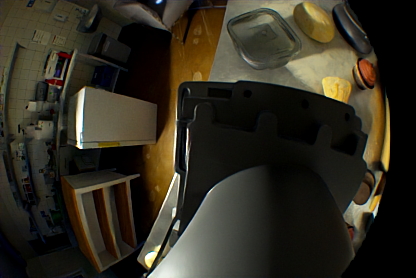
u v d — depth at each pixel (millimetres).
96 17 1308
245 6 183
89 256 995
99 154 1987
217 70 249
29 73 1152
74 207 968
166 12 884
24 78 1116
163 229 335
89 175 1506
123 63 1828
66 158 1523
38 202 1666
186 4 866
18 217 1330
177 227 293
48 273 1373
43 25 959
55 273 1523
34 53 1082
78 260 2394
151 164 1558
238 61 219
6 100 904
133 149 1754
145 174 1620
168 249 322
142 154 1649
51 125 1461
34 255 1549
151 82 1564
